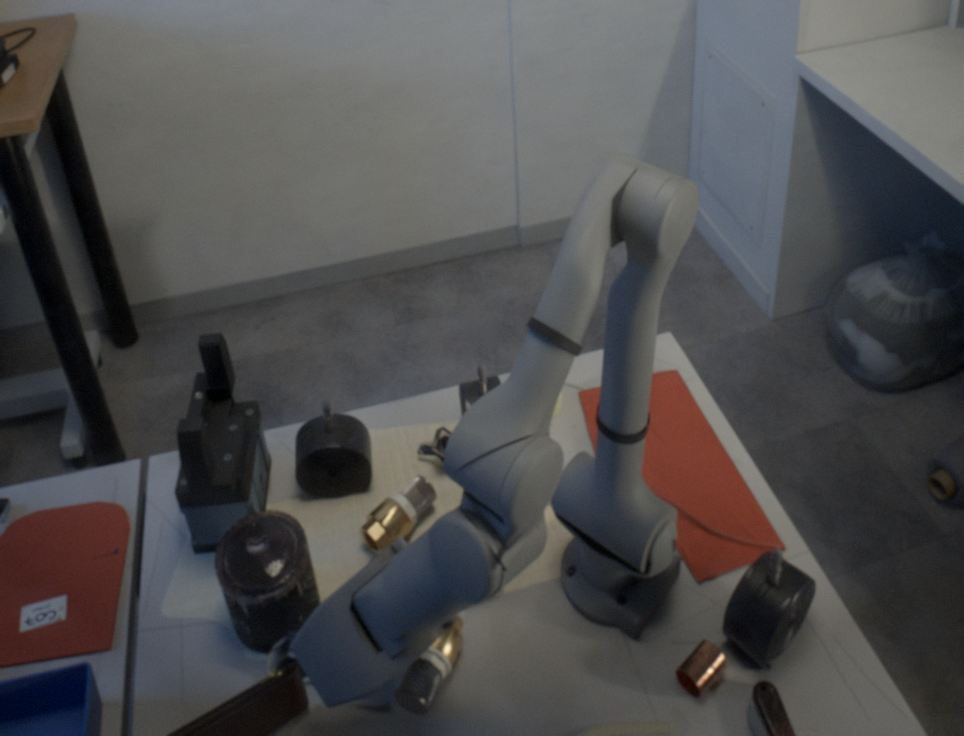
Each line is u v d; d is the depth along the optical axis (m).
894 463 1.781
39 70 1.679
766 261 2.174
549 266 2.421
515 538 0.631
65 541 0.939
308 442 0.966
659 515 0.800
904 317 1.893
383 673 0.695
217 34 2.056
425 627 0.686
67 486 1.010
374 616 0.705
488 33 2.239
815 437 1.857
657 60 2.386
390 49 2.185
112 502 0.989
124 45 2.008
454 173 2.372
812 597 0.808
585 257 0.659
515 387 0.645
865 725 0.734
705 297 2.273
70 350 1.724
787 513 1.698
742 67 2.153
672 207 0.684
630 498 0.805
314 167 2.255
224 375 0.972
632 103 2.418
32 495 1.000
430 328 2.230
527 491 0.610
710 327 2.175
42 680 0.759
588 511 0.820
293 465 1.029
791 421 1.900
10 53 1.757
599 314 2.241
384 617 0.697
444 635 0.799
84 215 2.042
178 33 2.031
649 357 0.758
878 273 2.003
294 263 2.349
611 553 0.840
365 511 0.967
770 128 2.056
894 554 1.600
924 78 1.777
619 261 2.422
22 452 1.923
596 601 0.842
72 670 0.764
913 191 2.137
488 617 0.851
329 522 0.956
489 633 0.837
